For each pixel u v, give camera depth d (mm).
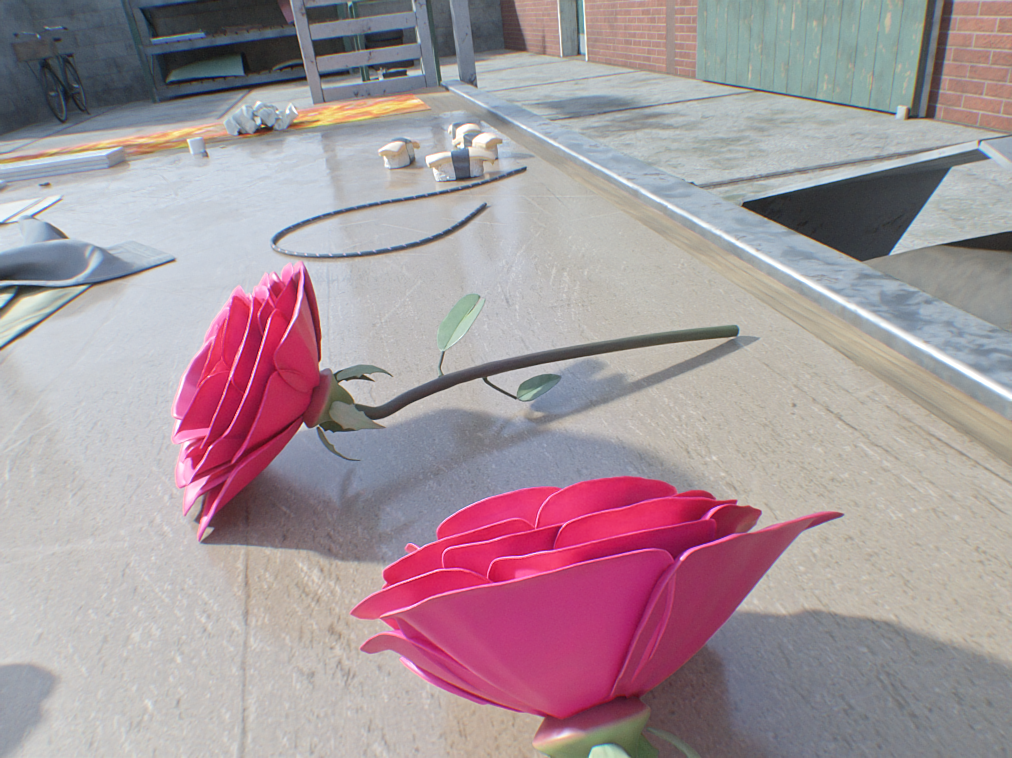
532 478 296
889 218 645
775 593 227
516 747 190
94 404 402
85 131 7173
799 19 3913
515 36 10446
